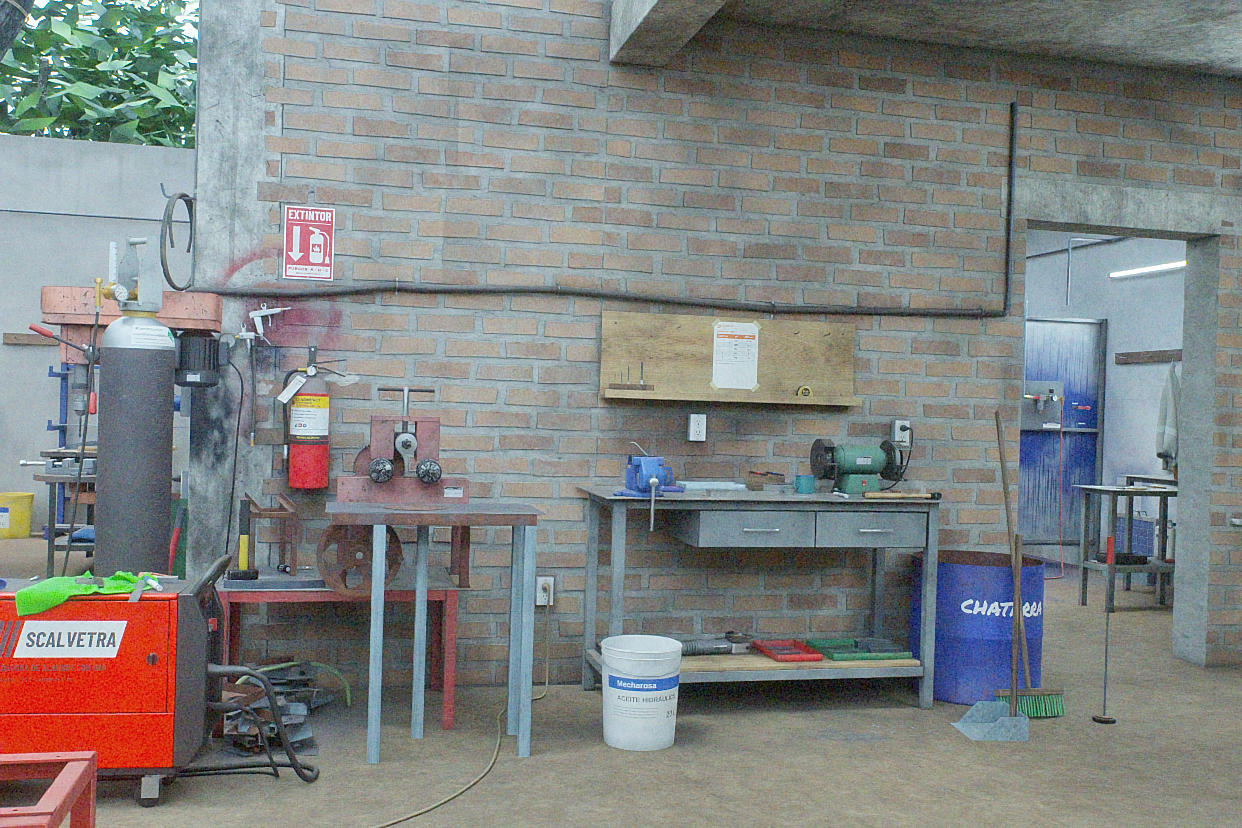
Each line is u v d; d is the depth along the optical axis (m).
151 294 3.778
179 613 3.379
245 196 4.723
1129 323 9.353
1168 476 8.482
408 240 4.883
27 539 9.445
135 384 3.695
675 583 5.178
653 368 5.109
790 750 4.188
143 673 3.365
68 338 4.189
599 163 5.069
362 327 4.840
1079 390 9.600
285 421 4.678
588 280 5.065
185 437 10.195
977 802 3.682
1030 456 9.499
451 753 4.026
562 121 5.028
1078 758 4.200
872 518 4.765
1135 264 9.303
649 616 5.156
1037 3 4.893
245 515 4.340
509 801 3.556
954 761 4.116
